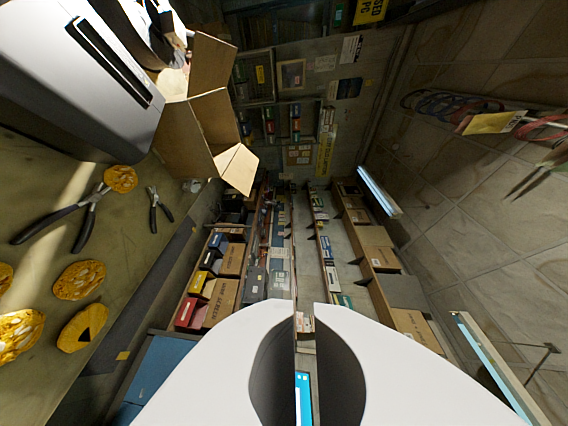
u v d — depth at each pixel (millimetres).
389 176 2557
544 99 996
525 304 1104
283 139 3201
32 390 206
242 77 2202
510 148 1155
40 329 207
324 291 2132
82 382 1054
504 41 1170
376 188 2168
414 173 2041
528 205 1076
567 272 932
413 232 2093
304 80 2137
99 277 269
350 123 2845
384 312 1735
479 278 1371
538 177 1030
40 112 142
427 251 1886
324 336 64
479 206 1355
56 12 149
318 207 3123
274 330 61
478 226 1367
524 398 853
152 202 389
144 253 368
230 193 3381
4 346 178
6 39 117
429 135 1812
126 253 328
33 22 133
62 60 148
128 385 1283
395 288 1863
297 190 3974
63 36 152
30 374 204
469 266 1445
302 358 1688
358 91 2486
